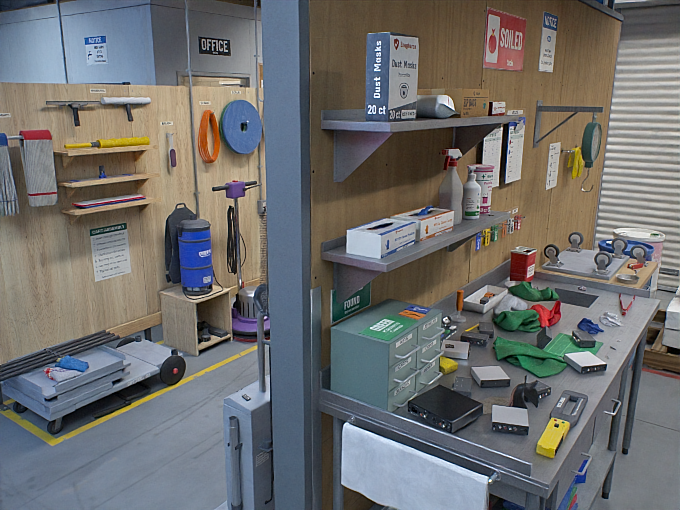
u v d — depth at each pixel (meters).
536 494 1.550
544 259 3.852
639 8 5.426
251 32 6.119
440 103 1.831
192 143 4.439
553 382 2.072
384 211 2.111
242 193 4.538
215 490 2.826
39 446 3.174
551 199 3.763
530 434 1.751
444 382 2.068
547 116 3.432
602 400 1.989
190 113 4.380
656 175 5.630
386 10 1.920
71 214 3.617
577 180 4.208
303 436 1.925
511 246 3.282
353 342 1.851
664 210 5.663
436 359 2.074
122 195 4.024
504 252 3.205
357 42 1.819
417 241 1.975
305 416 1.913
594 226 4.883
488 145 2.697
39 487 2.841
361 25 1.822
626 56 5.580
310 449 1.967
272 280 1.857
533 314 2.549
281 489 2.047
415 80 1.717
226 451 2.381
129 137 3.997
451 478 1.628
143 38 5.254
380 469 1.769
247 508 2.378
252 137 4.828
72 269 3.813
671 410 3.571
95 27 5.629
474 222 2.281
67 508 2.698
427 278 2.482
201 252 4.222
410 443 1.763
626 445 3.111
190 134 4.410
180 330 4.328
